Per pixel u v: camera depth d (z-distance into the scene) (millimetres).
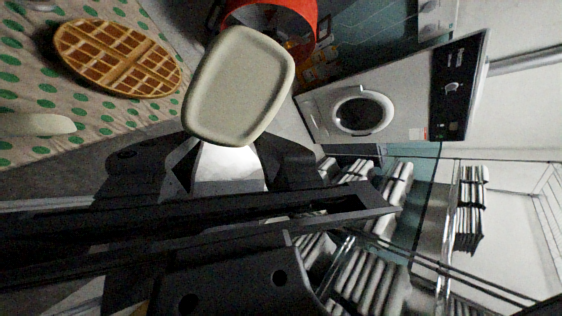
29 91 252
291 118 1864
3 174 245
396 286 749
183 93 391
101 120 306
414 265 1060
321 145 2321
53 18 259
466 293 870
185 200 61
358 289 793
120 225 50
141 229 58
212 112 68
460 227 877
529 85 1330
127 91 299
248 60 63
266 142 101
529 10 1105
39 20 251
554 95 1294
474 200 996
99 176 312
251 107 72
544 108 1370
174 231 72
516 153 1604
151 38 314
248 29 59
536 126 1470
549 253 901
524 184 1297
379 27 1604
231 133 74
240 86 67
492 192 1327
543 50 1182
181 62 382
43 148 266
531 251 932
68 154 284
